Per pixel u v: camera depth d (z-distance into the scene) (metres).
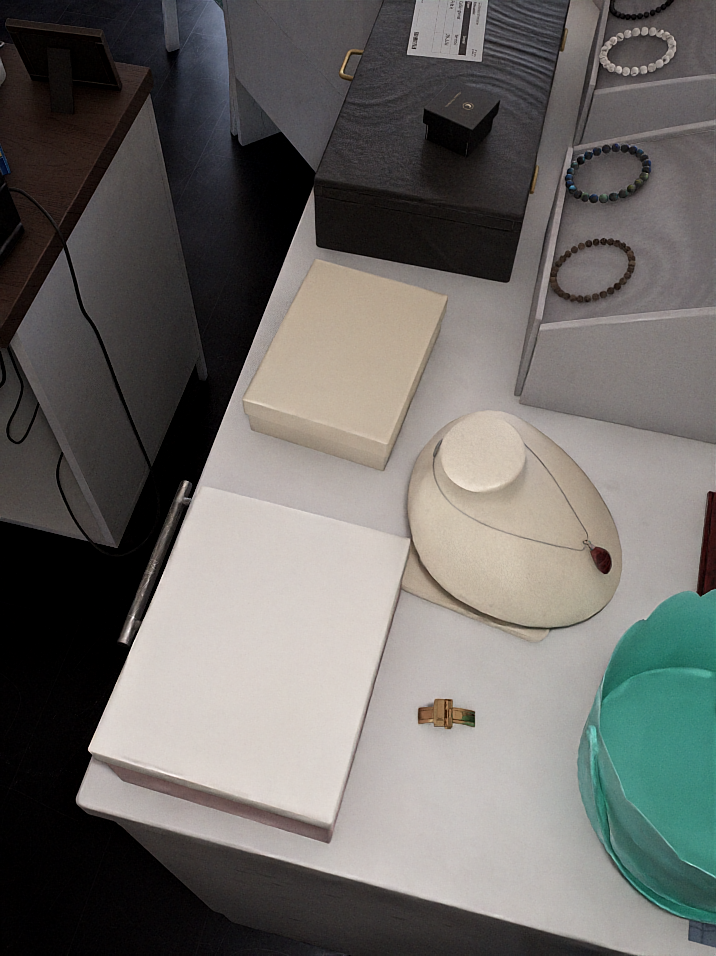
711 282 0.684
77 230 1.221
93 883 1.432
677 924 0.597
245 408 0.758
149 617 0.608
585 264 0.746
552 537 0.631
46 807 1.489
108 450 1.489
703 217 0.724
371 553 0.634
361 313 0.796
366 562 0.631
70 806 1.490
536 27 0.944
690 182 0.751
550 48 0.926
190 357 1.798
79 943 1.389
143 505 1.725
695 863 0.613
